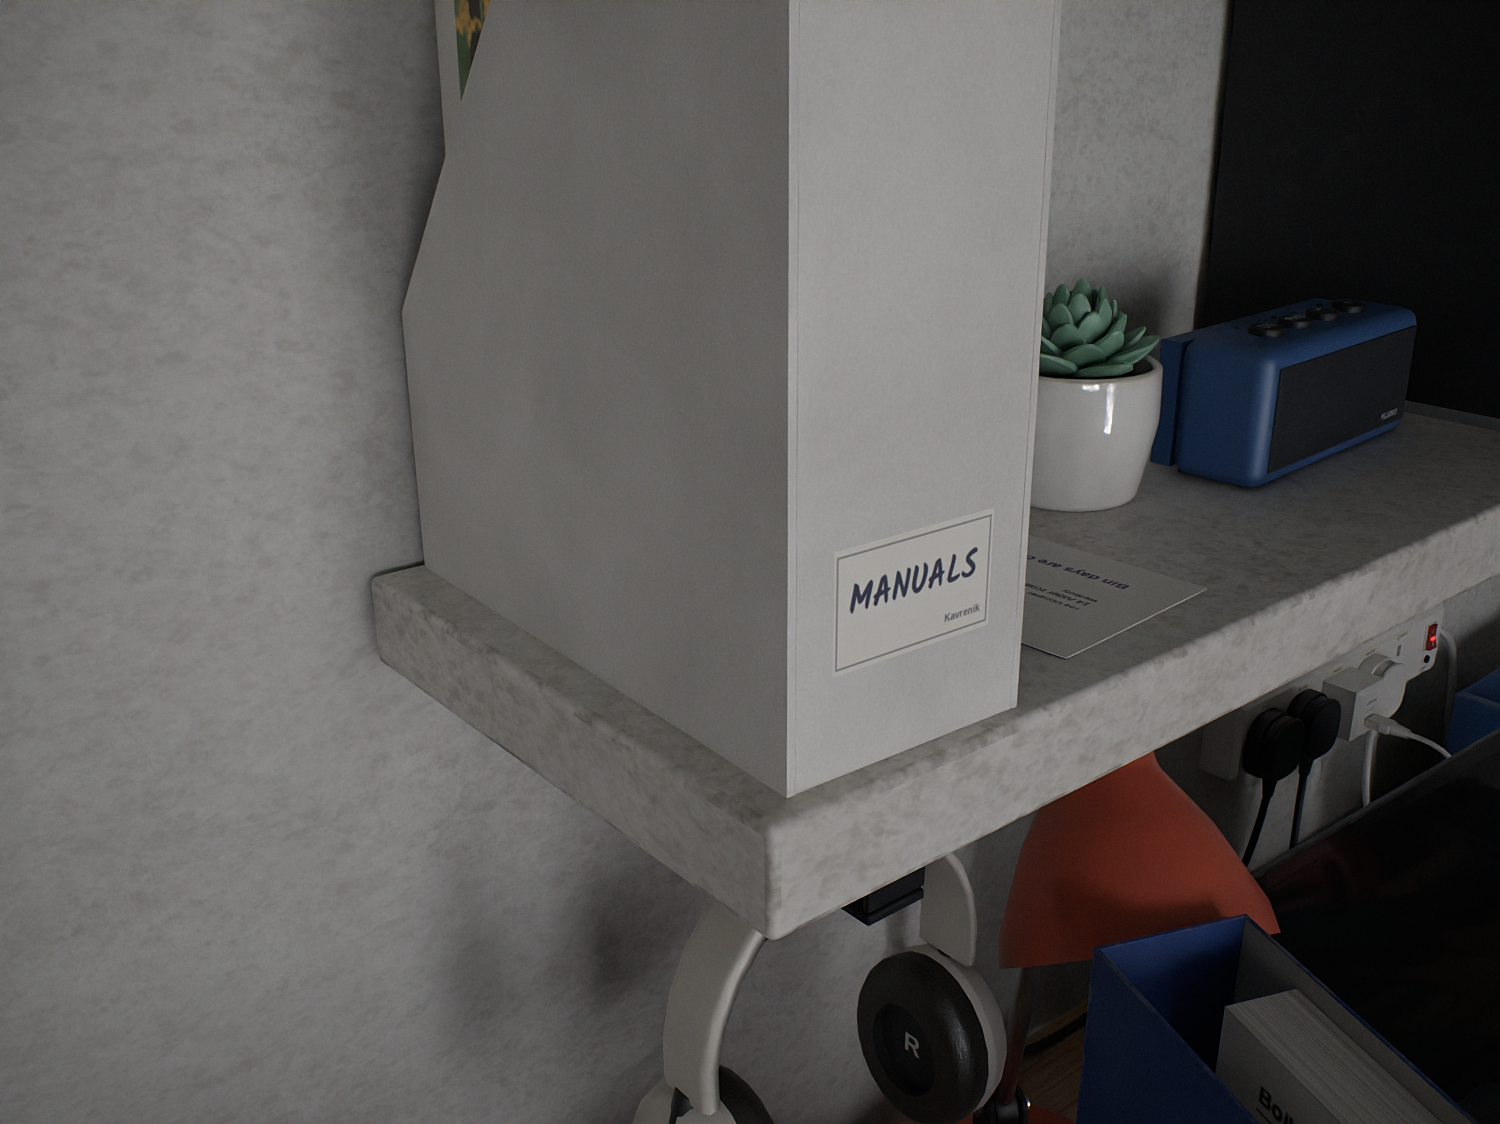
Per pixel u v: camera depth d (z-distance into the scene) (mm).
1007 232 421
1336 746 1263
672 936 791
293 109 538
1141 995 563
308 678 607
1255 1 859
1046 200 427
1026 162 417
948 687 463
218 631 576
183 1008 612
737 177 384
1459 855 910
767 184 375
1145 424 664
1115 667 516
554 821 715
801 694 423
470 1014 714
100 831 567
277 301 554
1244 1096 565
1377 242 836
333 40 540
